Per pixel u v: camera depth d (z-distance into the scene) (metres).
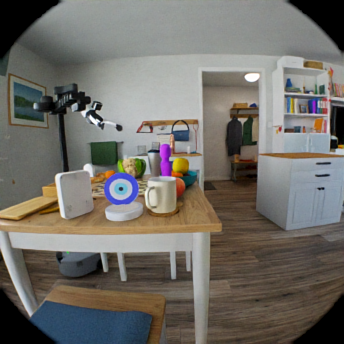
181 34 2.022
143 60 2.567
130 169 1.021
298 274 1.156
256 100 4.176
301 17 1.495
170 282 1.190
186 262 1.282
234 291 1.076
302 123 2.693
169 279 1.219
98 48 2.214
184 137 2.604
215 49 2.404
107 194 0.521
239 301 0.994
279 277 1.155
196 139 2.762
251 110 4.216
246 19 1.700
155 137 2.757
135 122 2.720
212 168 4.450
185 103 2.673
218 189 3.590
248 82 3.853
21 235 0.480
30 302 0.525
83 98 1.005
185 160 0.784
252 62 2.566
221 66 2.581
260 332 0.775
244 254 1.462
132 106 2.680
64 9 1.351
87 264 1.237
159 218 0.481
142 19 1.700
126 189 0.529
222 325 0.846
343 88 2.577
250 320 0.856
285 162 1.775
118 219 0.470
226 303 0.988
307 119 2.682
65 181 0.473
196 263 0.484
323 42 1.913
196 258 0.482
